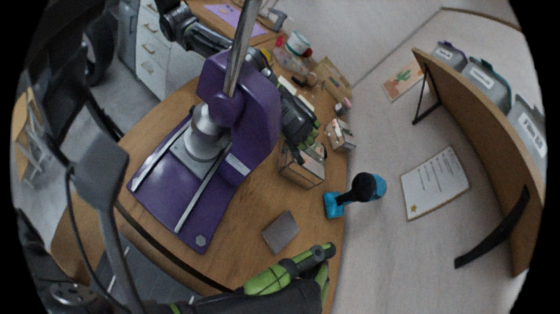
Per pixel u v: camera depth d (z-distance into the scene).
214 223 0.274
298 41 0.831
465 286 0.085
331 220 0.493
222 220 0.299
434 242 0.223
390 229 0.368
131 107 0.922
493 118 0.074
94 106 0.316
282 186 0.430
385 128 0.621
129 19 0.583
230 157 0.265
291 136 0.325
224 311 0.070
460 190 0.207
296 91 0.709
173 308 0.058
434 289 0.155
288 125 0.319
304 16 0.962
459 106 0.213
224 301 0.078
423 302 0.159
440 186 0.274
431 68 0.295
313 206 0.470
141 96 1.011
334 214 0.465
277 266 0.117
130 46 0.758
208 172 0.309
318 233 0.437
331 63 1.077
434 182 0.298
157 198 0.225
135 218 0.193
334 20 0.909
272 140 0.213
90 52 0.614
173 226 0.225
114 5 0.548
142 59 0.824
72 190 0.391
